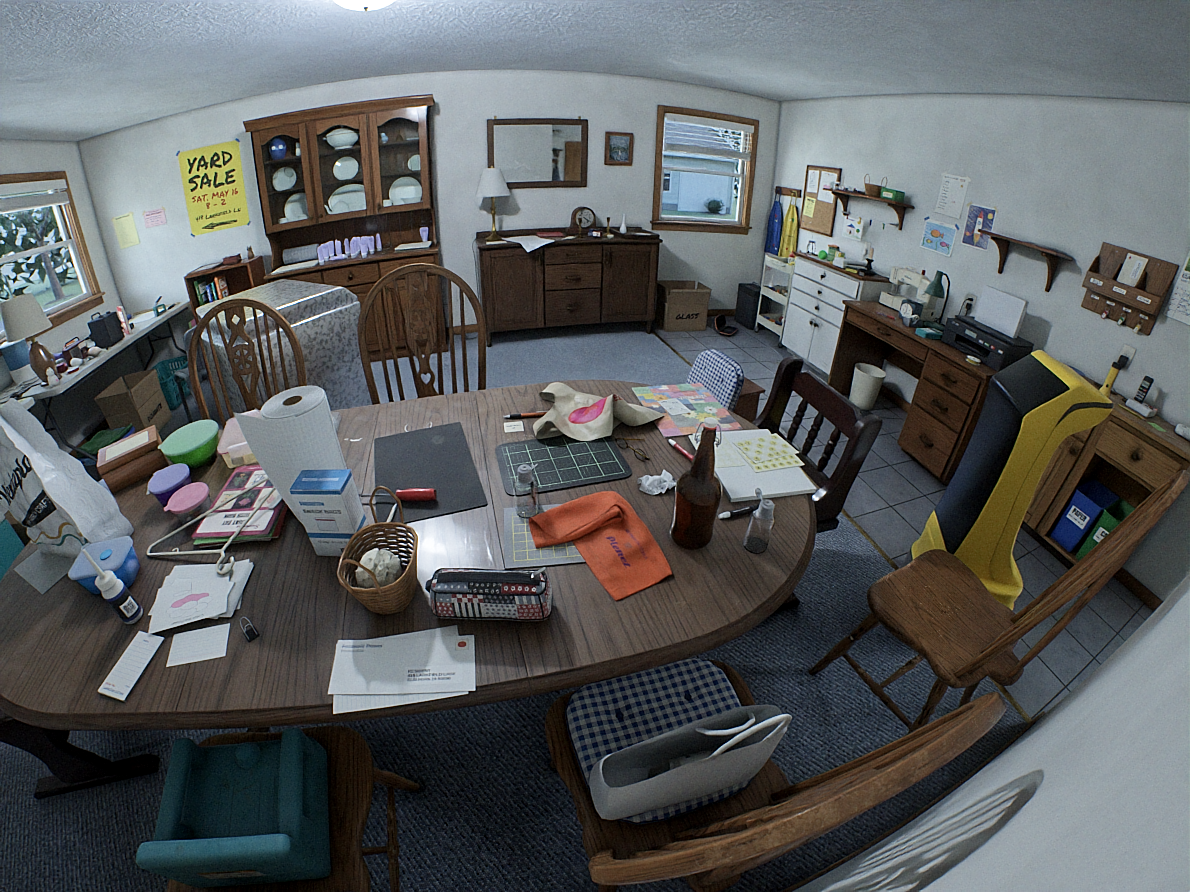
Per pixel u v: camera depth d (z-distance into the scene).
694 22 1.842
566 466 1.143
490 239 3.542
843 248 3.452
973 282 2.368
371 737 1.218
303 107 2.707
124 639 0.617
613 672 0.704
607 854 0.492
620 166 3.704
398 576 0.754
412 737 1.238
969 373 2.042
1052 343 1.930
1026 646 1.417
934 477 2.434
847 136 3.042
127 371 3.027
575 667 0.698
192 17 1.108
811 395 1.500
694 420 1.344
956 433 2.173
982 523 1.254
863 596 1.726
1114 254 1.474
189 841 0.456
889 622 1.098
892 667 1.433
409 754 1.190
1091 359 1.718
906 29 1.385
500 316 3.713
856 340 3.049
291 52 1.826
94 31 0.927
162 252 2.865
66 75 1.146
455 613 0.741
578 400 1.412
